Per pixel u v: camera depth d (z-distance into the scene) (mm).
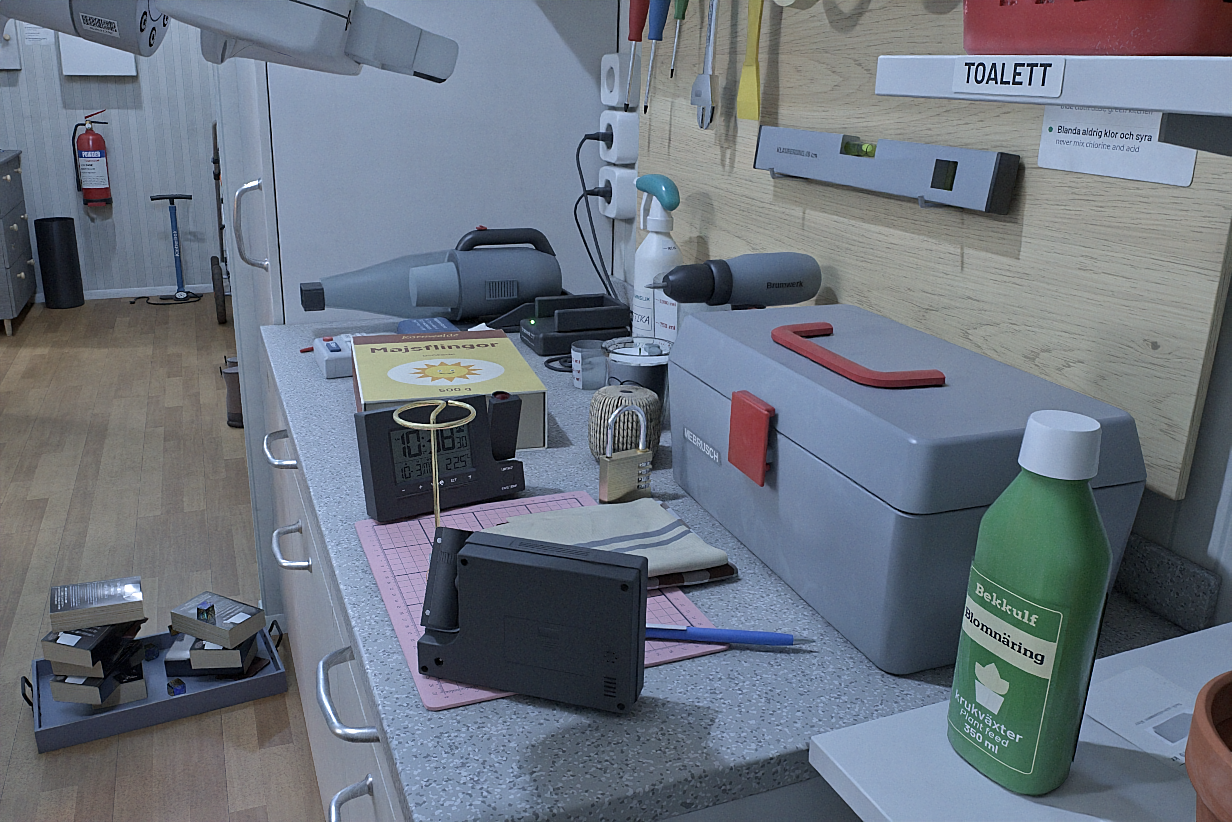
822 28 1090
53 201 5532
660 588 798
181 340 4934
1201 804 415
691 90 1385
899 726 588
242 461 3445
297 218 1556
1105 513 704
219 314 5169
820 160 1068
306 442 1094
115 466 3368
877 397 728
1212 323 698
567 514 913
